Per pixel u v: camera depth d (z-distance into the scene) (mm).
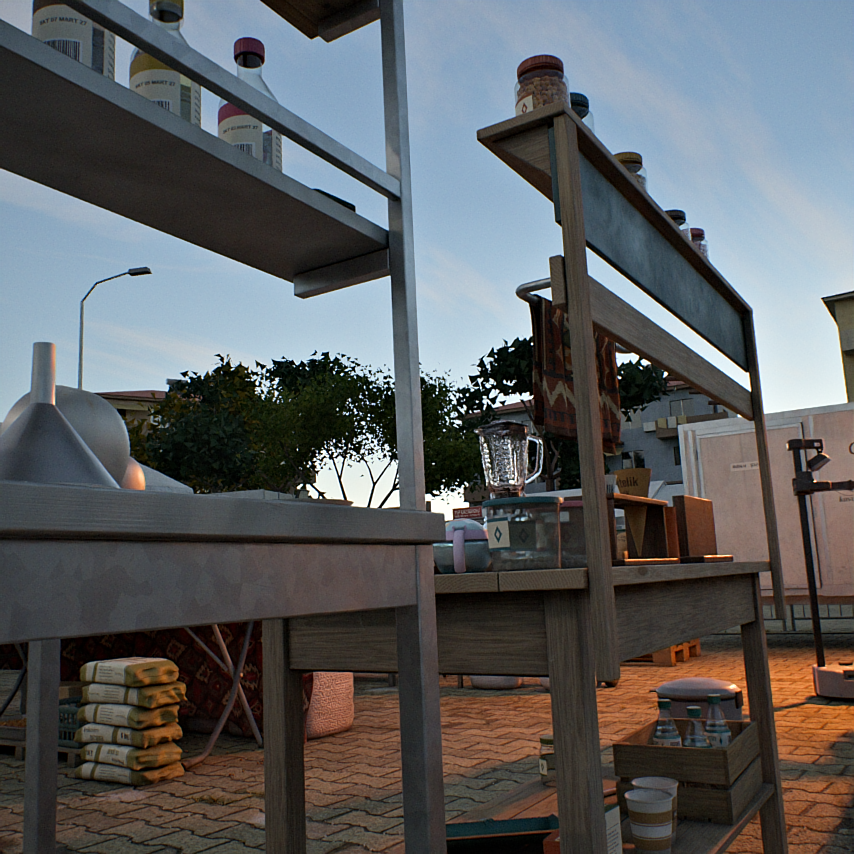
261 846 2431
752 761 2060
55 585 500
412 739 805
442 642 1305
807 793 2716
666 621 1541
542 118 1267
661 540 1732
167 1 769
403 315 873
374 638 1373
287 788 1422
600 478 1179
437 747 812
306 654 1444
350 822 2632
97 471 590
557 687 1184
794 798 2666
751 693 2133
